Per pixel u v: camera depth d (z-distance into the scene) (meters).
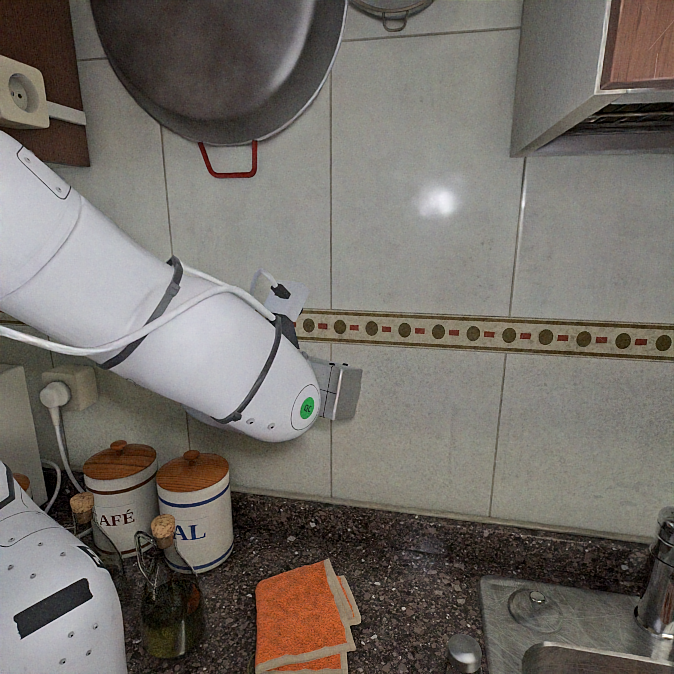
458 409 0.665
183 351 0.263
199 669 0.523
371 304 0.652
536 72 0.434
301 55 0.526
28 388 0.816
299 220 0.642
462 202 0.593
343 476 0.731
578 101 0.300
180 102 0.568
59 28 0.612
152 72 0.561
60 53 0.616
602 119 0.494
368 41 0.568
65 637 0.263
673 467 0.624
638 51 0.246
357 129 0.597
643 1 0.240
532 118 0.441
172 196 0.671
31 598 0.263
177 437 0.777
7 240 0.214
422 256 0.621
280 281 0.446
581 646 0.550
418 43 0.558
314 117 0.604
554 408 0.636
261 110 0.562
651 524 0.650
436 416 0.674
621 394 0.614
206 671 0.521
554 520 0.678
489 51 0.545
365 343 0.667
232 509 0.757
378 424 0.696
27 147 0.573
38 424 0.832
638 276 0.574
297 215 0.641
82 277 0.244
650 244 0.562
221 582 0.647
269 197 0.642
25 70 0.518
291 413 0.339
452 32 0.548
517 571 0.668
